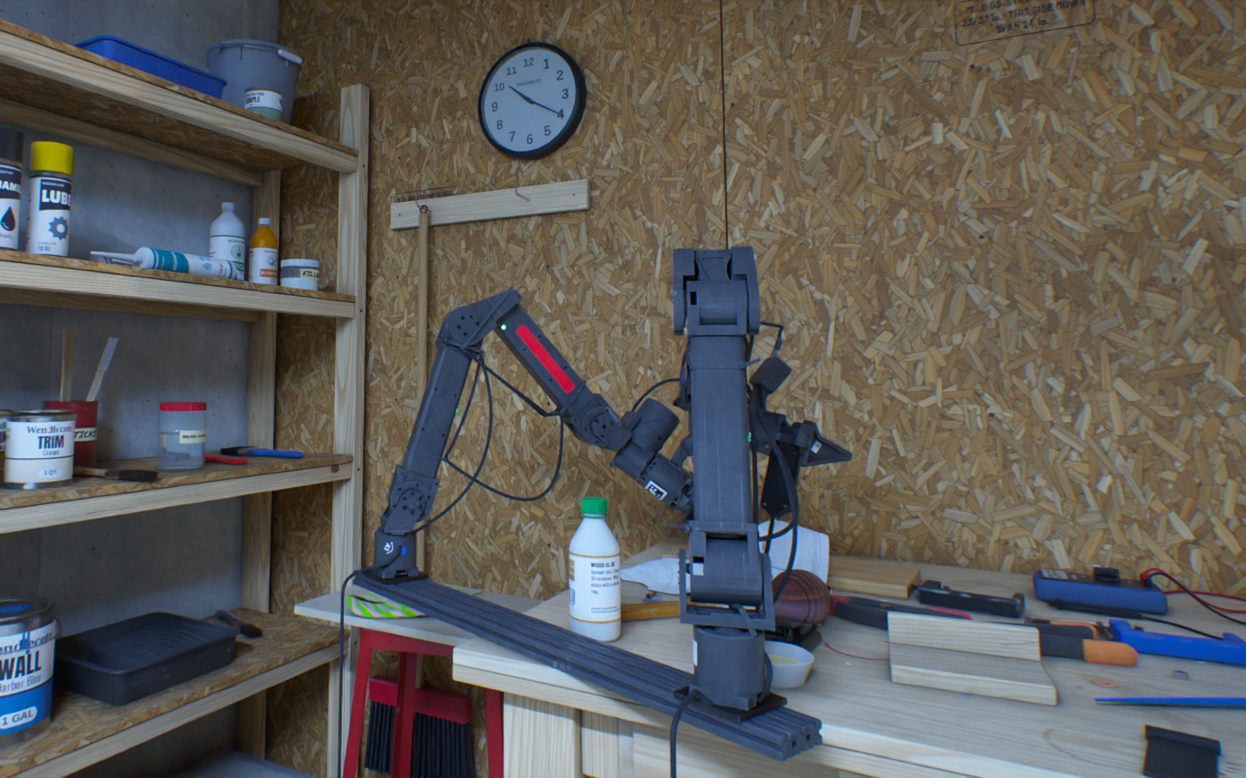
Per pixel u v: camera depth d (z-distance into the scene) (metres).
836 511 1.505
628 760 0.887
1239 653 0.914
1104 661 0.914
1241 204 1.254
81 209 1.808
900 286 1.482
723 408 0.816
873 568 1.285
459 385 1.223
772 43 1.634
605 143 1.801
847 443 1.505
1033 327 1.376
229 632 1.737
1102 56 1.358
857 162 1.536
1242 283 1.246
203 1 2.125
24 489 1.372
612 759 0.901
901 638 0.923
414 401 2.002
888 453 1.470
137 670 1.514
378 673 1.990
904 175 1.494
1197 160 1.285
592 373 1.772
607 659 0.859
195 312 2.004
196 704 1.569
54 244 1.438
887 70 1.523
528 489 1.826
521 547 1.823
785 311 1.580
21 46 1.335
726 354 0.836
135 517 1.888
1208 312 1.263
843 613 1.075
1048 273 1.371
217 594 2.078
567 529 1.771
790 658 0.890
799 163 1.589
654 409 1.270
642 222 1.742
